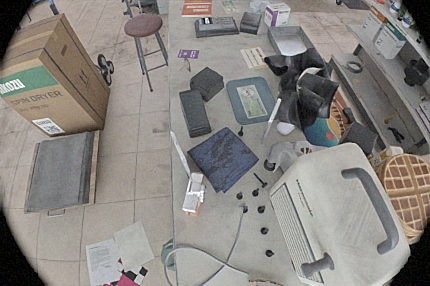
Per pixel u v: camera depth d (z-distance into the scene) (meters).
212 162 0.565
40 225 1.323
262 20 0.954
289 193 0.368
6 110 1.909
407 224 0.306
